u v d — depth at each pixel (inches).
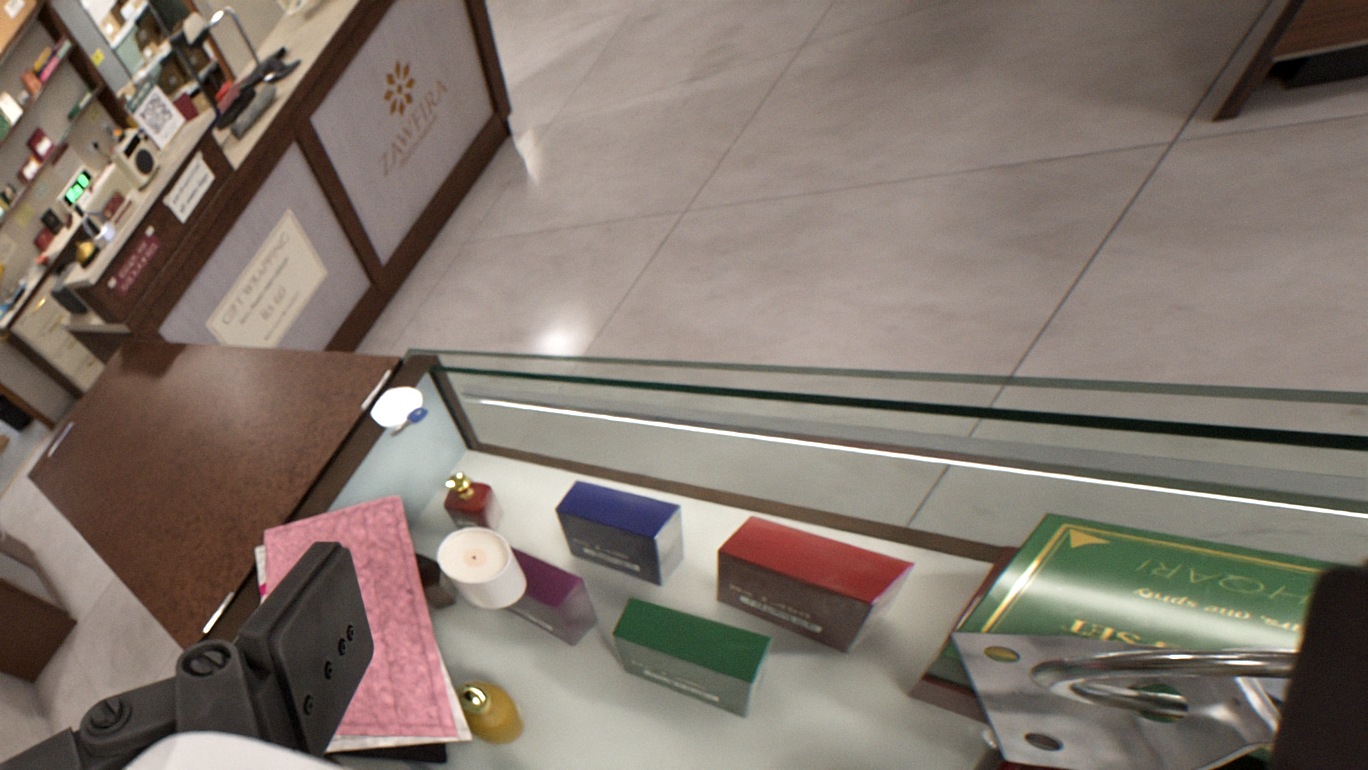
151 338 58.77
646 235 54.11
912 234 39.11
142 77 200.29
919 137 41.91
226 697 2.90
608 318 52.40
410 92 65.72
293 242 64.70
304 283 67.72
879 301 38.47
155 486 37.69
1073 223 33.72
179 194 54.35
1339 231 27.08
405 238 73.32
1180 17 35.09
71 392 149.14
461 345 63.76
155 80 212.85
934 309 36.21
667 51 64.72
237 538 28.71
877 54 47.35
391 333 73.65
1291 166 29.10
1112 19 37.43
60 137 129.44
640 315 50.30
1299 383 25.76
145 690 3.59
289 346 70.12
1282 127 29.97
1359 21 26.68
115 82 242.87
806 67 51.34
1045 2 40.66
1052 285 33.00
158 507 35.97
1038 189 35.64
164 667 71.28
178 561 31.34
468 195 77.26
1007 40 41.11
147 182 54.36
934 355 35.07
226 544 29.10
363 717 18.15
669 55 64.17
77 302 68.28
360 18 57.20
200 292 60.71
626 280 53.12
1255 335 27.24
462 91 69.84
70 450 53.08
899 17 47.65
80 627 90.88
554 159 68.78
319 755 3.50
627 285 52.78
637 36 69.65
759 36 56.76
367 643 4.28
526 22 89.95
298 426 29.95
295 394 31.68
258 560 25.85
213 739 2.29
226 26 139.48
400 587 19.65
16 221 131.87
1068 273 32.79
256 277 63.78
